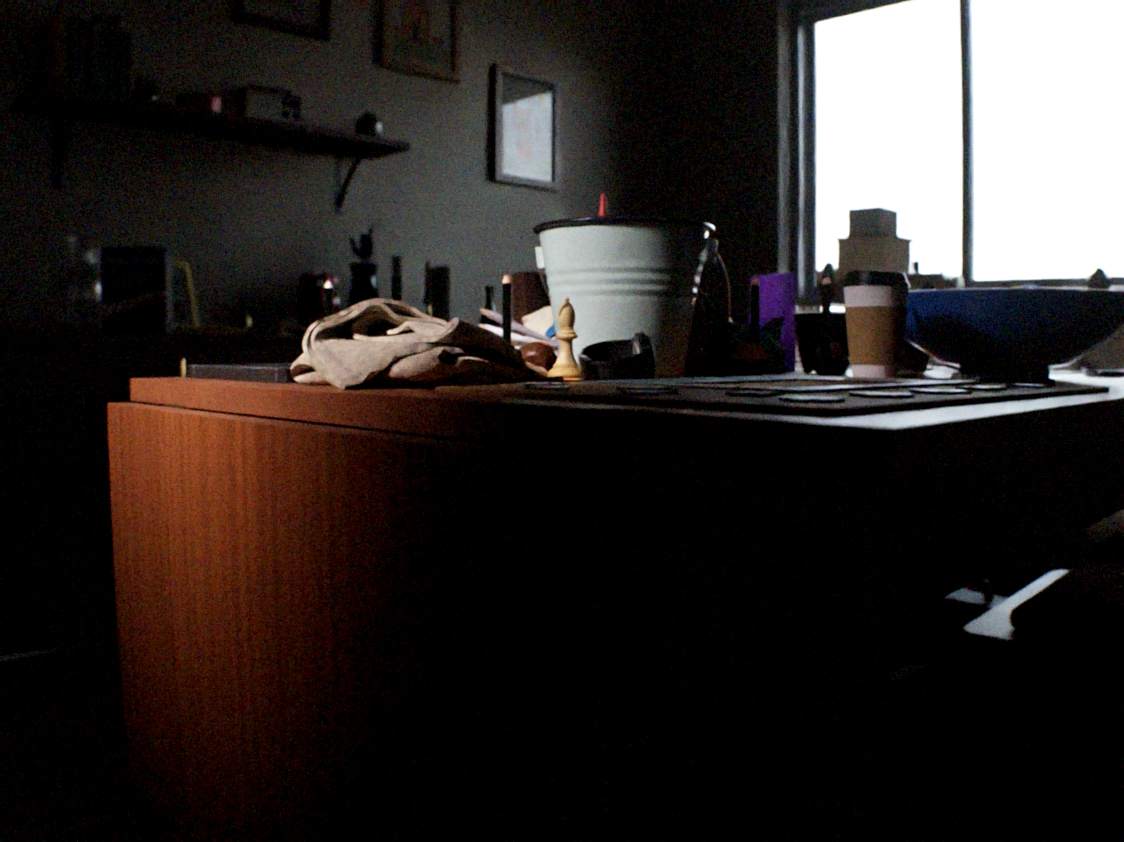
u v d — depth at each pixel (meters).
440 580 0.560
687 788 0.432
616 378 0.811
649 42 3.936
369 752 0.628
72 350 1.980
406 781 0.598
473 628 0.540
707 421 0.446
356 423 0.663
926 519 0.539
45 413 1.946
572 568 0.480
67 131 2.271
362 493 0.616
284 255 2.824
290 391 0.729
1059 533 0.722
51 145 2.327
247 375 0.882
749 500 0.401
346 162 2.956
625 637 0.456
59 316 2.372
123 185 2.469
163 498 0.865
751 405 0.471
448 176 3.240
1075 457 0.742
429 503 0.564
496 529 0.521
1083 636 1.034
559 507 0.484
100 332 2.027
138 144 2.490
